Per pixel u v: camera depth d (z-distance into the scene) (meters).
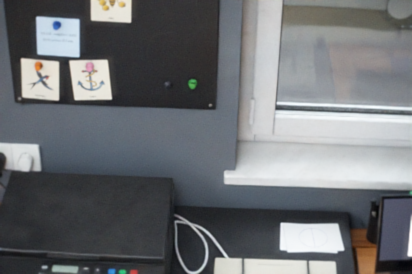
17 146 2.353
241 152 2.453
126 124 2.310
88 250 2.011
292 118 2.418
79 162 2.389
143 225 2.086
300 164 2.414
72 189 2.187
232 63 2.191
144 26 2.125
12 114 2.304
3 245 2.014
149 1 2.085
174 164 2.381
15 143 2.360
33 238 2.038
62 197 2.161
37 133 2.338
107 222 2.091
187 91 2.230
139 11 2.101
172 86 2.218
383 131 2.431
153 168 2.392
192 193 2.437
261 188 2.418
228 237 2.334
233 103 2.260
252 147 2.472
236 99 2.253
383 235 2.256
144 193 2.181
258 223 2.381
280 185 2.378
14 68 2.207
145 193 2.181
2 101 2.281
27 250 2.005
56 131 2.332
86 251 2.008
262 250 2.295
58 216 2.103
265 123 2.430
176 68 2.191
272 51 2.297
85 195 2.169
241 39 2.305
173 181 2.415
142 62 2.184
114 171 2.403
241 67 2.354
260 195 2.433
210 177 2.402
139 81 2.217
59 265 1.996
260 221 2.388
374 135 2.440
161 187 2.202
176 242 2.298
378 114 2.440
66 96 2.251
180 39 2.143
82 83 2.225
